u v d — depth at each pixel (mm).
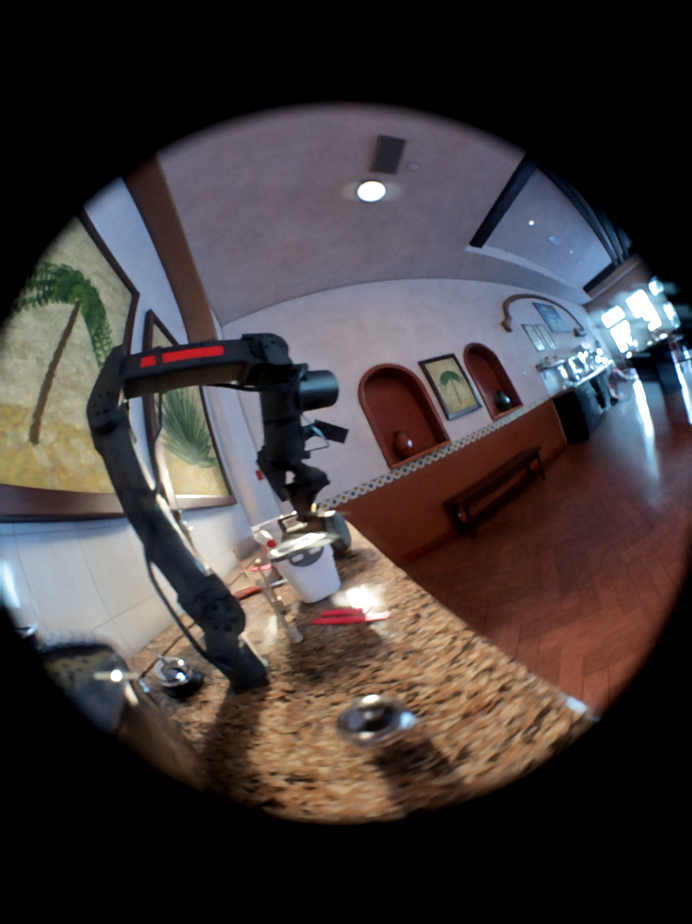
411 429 2975
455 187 961
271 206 1144
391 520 2608
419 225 1808
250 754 56
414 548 2593
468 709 75
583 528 1076
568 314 3841
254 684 174
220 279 1894
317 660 220
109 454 175
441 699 100
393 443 2802
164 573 181
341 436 396
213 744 58
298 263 2182
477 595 1339
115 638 200
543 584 961
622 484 943
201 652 162
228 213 1019
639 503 588
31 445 125
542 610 769
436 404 2811
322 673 191
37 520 120
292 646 267
